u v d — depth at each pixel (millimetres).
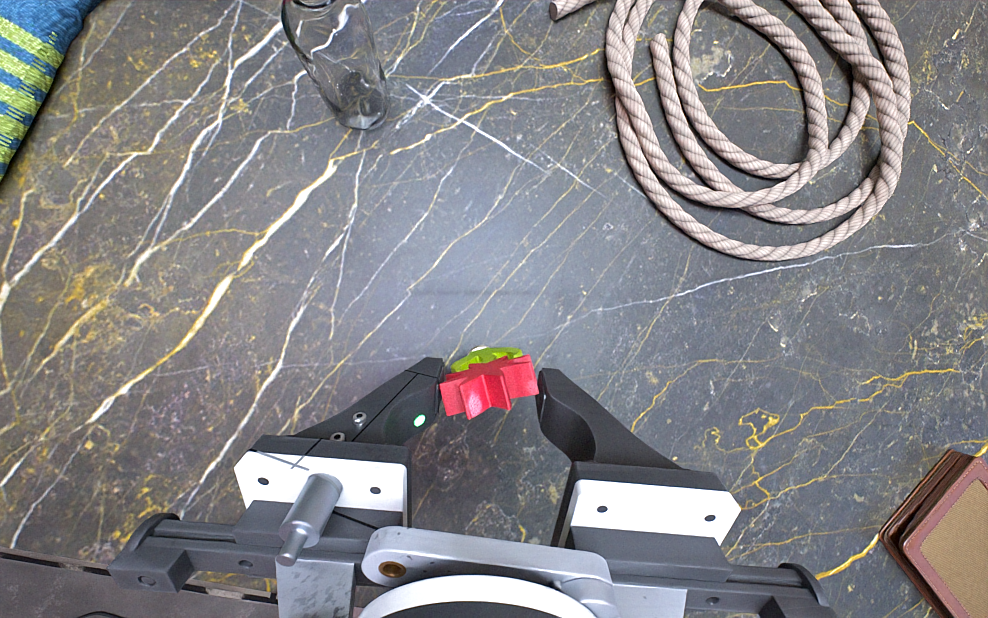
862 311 271
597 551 86
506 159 234
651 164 241
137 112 204
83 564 814
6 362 191
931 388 278
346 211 219
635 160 238
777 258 253
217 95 210
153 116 205
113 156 201
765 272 260
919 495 268
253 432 208
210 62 210
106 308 199
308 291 214
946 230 285
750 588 87
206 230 207
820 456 262
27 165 195
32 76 185
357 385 217
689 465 247
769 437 257
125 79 203
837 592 261
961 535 259
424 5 229
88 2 197
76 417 195
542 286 235
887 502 270
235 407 207
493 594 61
